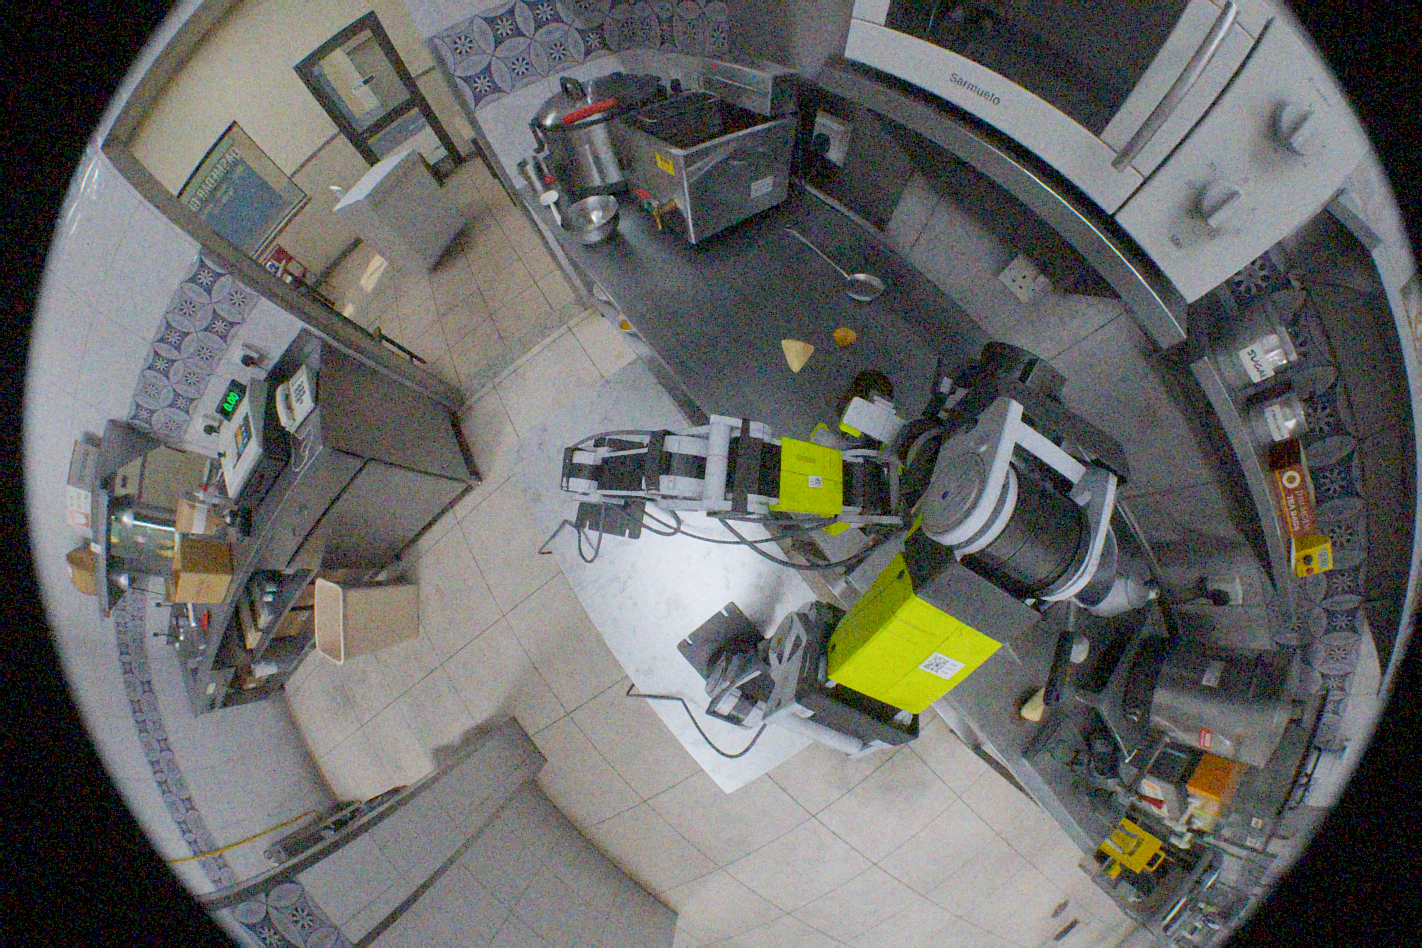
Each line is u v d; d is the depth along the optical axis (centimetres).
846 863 87.0
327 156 137.7
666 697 44.7
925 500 14.7
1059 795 32.3
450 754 102.8
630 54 77.0
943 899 68.3
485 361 171.1
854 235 73.0
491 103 65.3
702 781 106.4
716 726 43.6
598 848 91.1
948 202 52.9
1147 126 7.0
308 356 73.2
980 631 11.7
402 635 112.3
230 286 34.2
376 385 100.7
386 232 151.6
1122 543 50.0
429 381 138.3
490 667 120.7
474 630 126.0
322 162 137.5
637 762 109.1
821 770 106.8
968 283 62.3
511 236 206.6
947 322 67.6
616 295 73.5
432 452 118.5
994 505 10.2
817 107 57.3
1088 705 41.0
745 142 53.6
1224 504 26.3
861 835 92.9
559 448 58.1
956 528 11.1
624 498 36.1
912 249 69.0
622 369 62.8
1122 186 12.7
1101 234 16.2
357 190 124.3
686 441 28.7
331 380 75.3
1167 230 11.3
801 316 70.5
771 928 71.2
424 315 186.9
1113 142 11.0
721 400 64.6
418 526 124.5
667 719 43.9
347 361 87.4
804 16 39.1
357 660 114.1
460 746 105.2
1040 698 41.7
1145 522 47.0
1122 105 8.3
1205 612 32.1
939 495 13.4
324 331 75.2
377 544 107.9
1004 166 19.6
